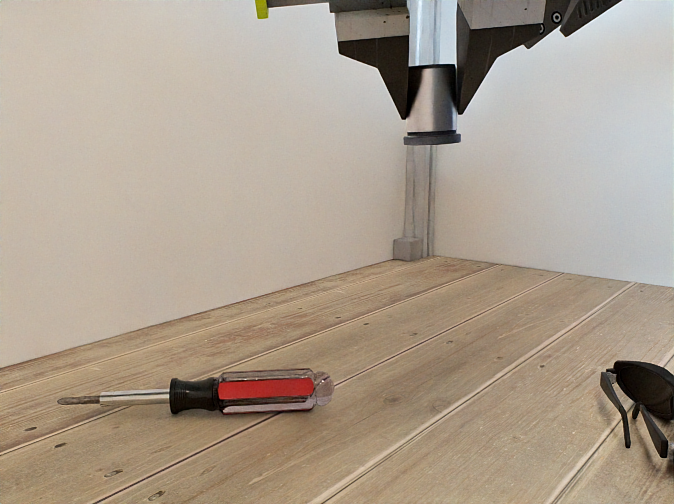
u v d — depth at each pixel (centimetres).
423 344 73.1
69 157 68.3
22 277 65.8
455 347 72.1
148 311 78.5
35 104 64.8
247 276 91.1
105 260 73.1
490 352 70.6
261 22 87.6
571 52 104.0
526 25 34.9
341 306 88.3
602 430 52.5
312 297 92.9
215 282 86.5
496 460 47.7
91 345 72.1
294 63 93.6
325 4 97.4
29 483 44.2
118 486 43.9
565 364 67.1
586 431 52.3
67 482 44.4
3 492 43.1
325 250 104.3
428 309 87.1
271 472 45.9
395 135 116.4
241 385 54.1
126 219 74.6
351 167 107.2
